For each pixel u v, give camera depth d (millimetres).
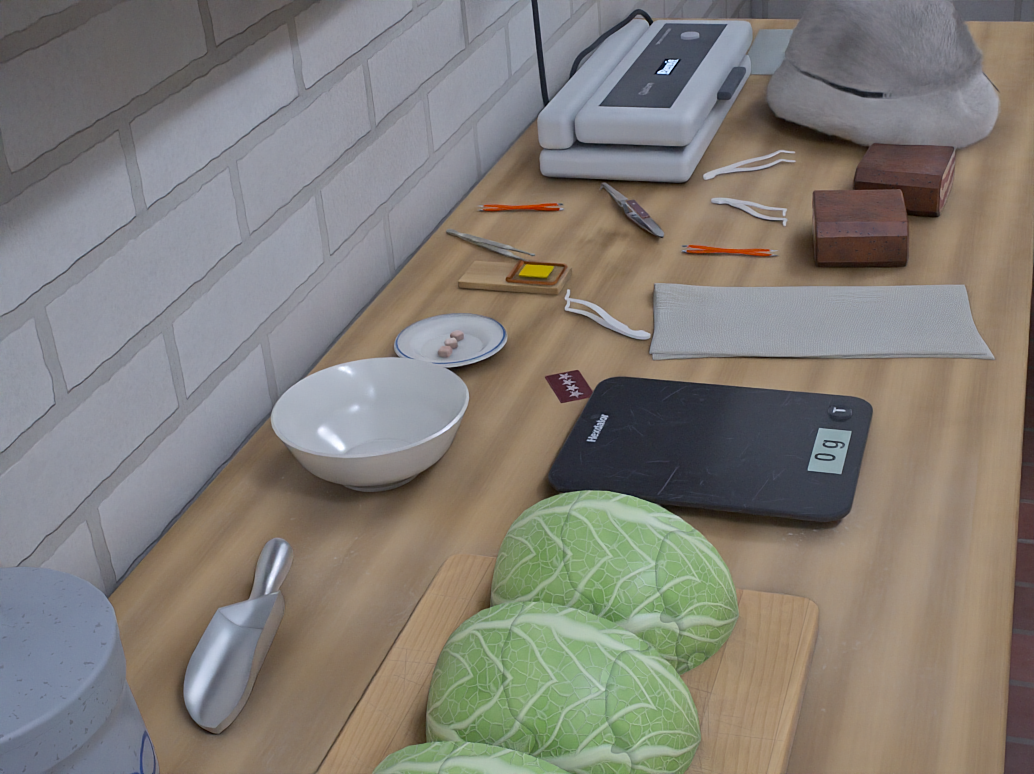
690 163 1596
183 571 1048
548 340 1316
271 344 1246
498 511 1084
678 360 1265
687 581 874
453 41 1581
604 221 1541
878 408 1170
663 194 1593
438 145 1566
